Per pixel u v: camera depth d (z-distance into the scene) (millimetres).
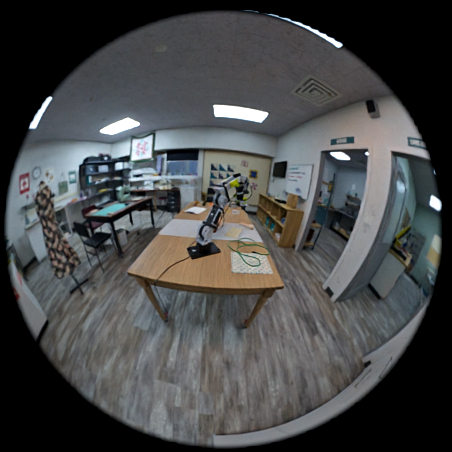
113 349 433
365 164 1781
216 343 789
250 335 871
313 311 1033
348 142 810
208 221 785
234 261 754
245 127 2785
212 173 3762
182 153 3452
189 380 430
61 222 1274
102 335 490
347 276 967
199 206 1852
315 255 2176
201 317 1030
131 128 2190
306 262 1958
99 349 342
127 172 3563
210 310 1119
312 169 1746
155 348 627
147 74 503
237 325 975
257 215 4025
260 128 2665
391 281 570
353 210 2953
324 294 1241
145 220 3060
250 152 3350
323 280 1499
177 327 882
